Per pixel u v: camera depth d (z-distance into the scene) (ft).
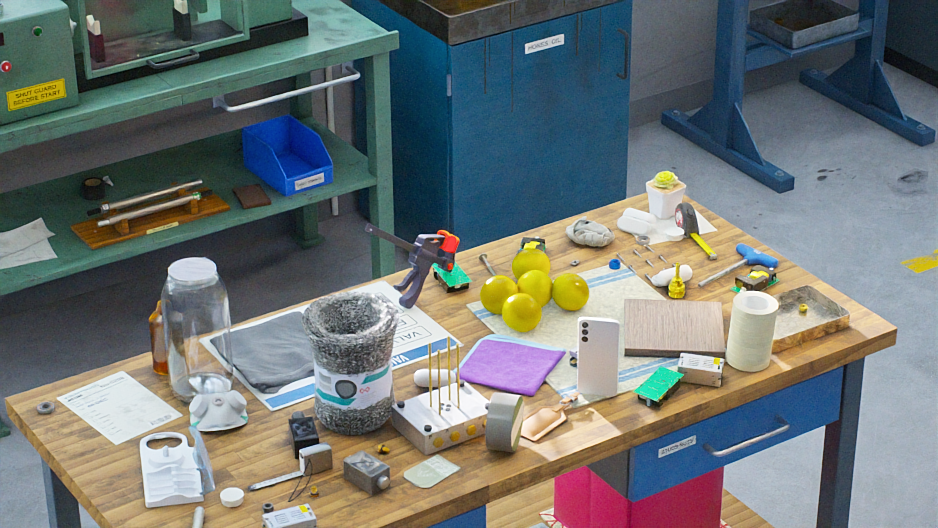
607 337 12.986
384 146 18.900
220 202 18.550
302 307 14.194
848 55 24.439
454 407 12.859
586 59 19.702
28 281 17.458
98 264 17.767
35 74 16.902
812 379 13.806
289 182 18.665
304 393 13.265
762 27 22.134
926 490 17.112
